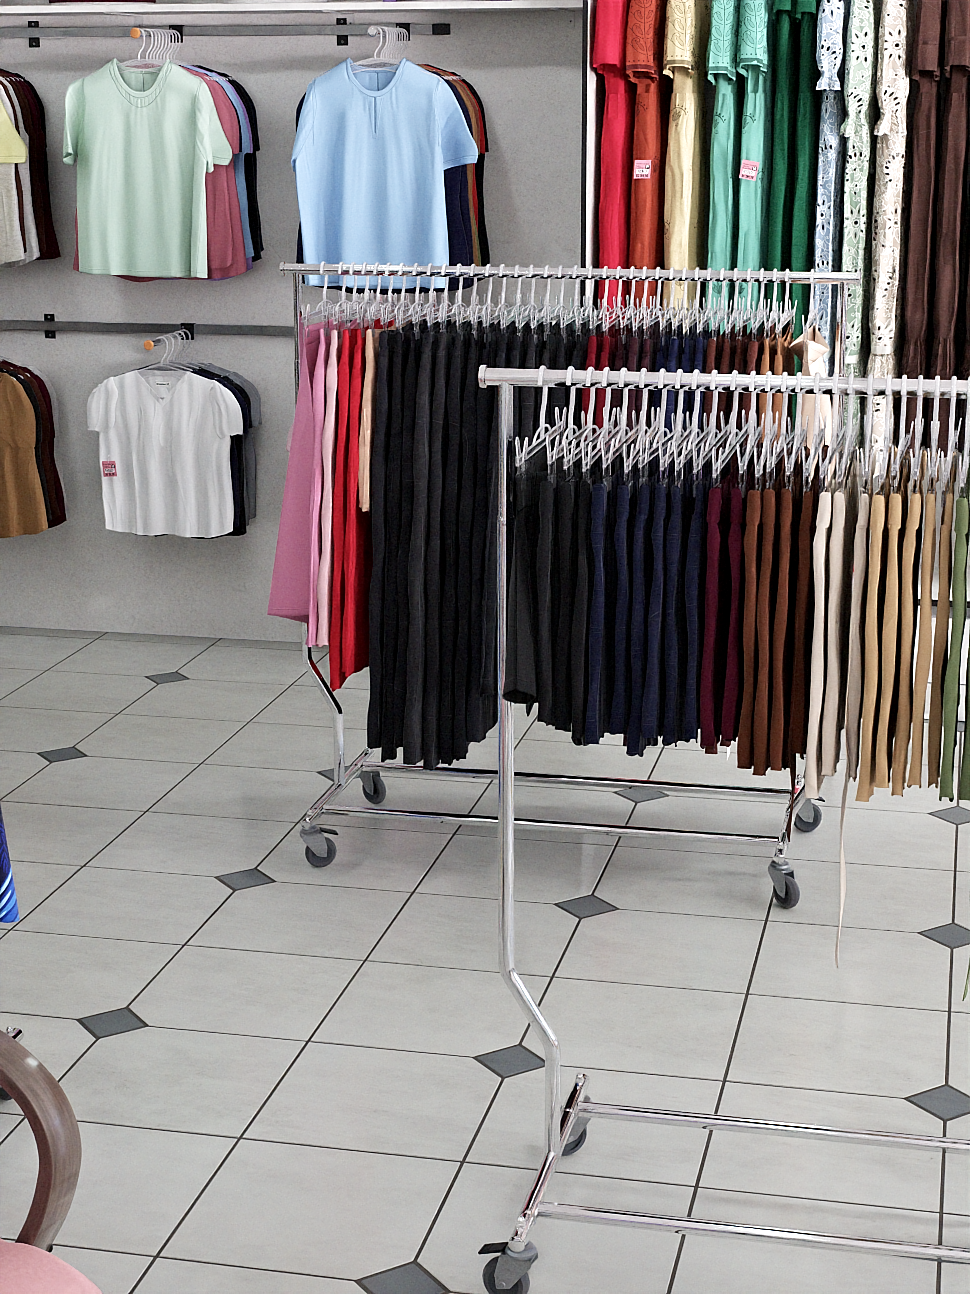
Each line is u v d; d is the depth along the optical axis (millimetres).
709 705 2982
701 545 2990
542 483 2959
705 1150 3711
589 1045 4112
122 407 6695
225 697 6436
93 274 6901
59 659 6864
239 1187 3589
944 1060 4045
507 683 2973
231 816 5396
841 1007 4277
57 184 6852
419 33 6447
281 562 4895
